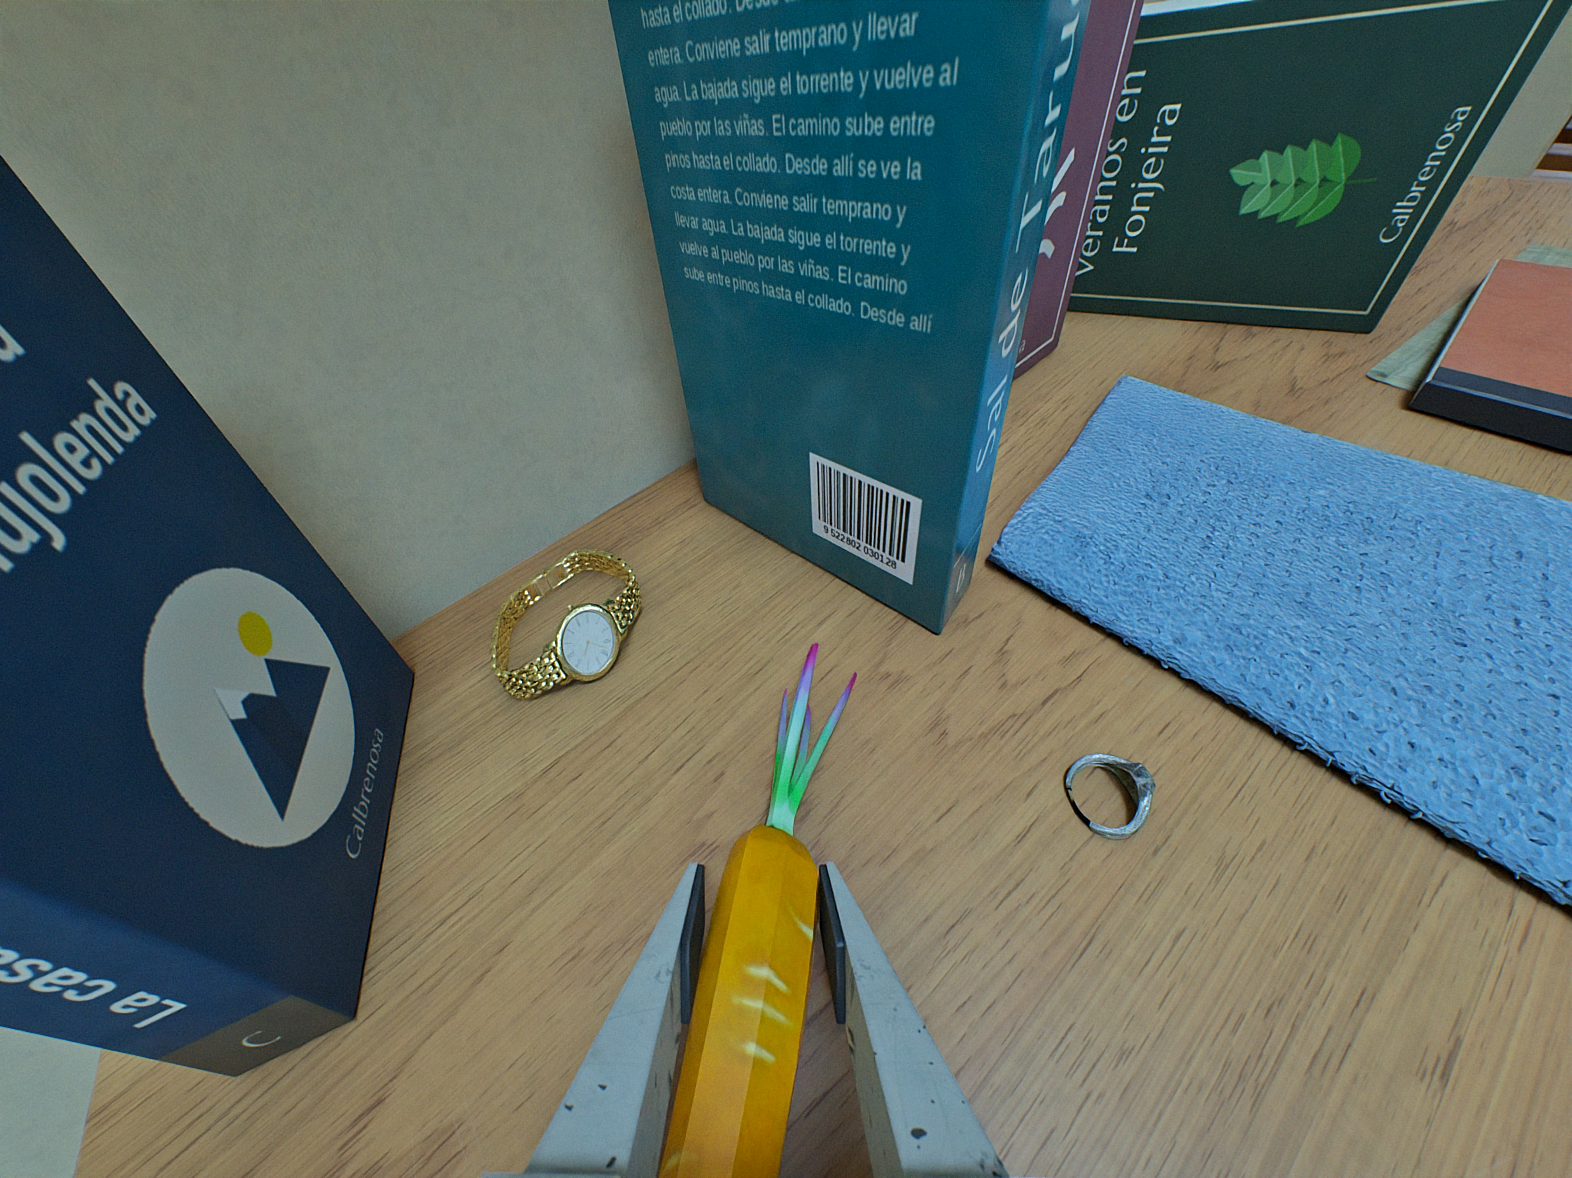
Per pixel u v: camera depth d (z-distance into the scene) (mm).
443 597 267
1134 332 322
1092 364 306
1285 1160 109
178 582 132
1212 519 208
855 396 173
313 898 147
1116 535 207
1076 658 189
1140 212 304
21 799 92
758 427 215
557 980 149
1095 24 216
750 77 143
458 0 178
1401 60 233
